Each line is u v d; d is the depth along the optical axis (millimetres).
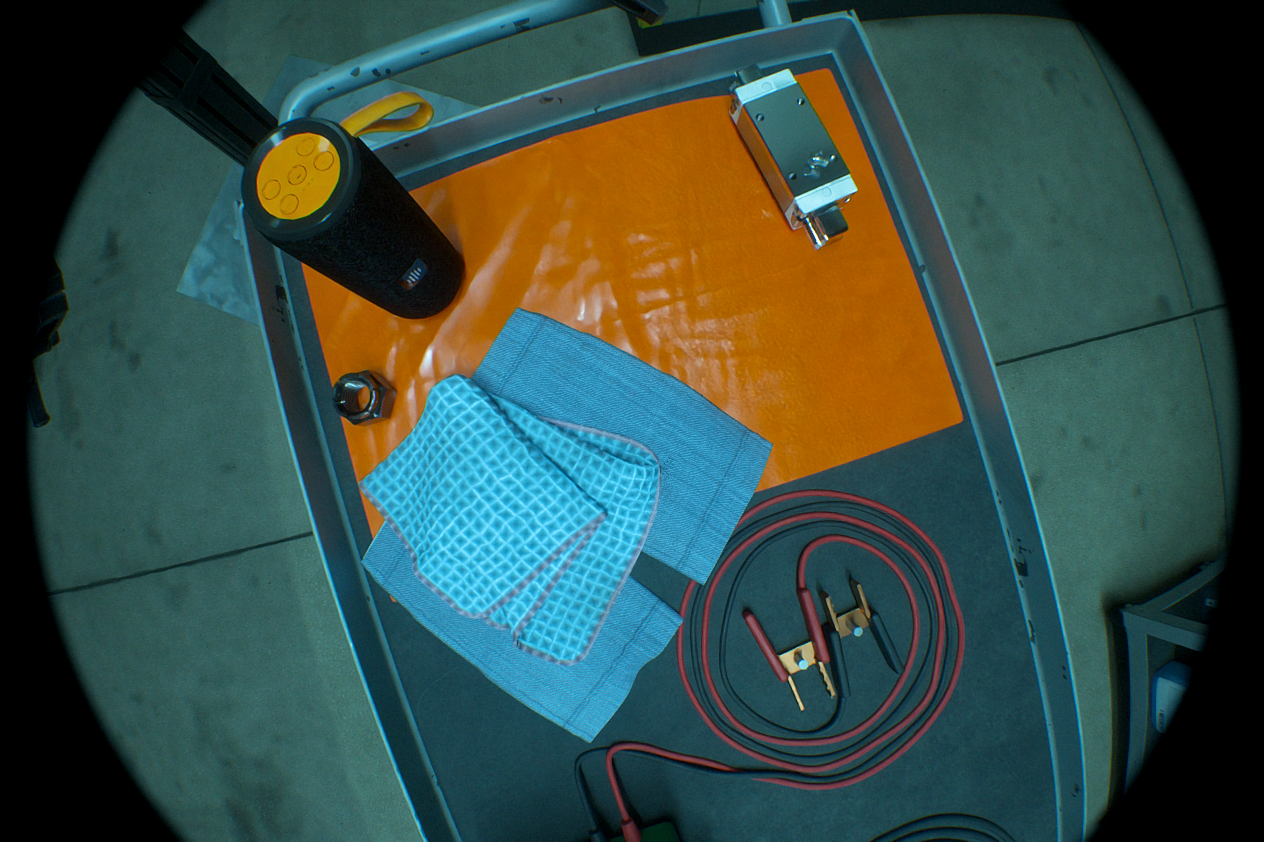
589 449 375
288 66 787
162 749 1206
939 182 1260
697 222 400
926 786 385
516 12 368
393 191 266
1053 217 1258
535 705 384
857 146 402
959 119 1267
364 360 396
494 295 397
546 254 399
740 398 395
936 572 389
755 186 401
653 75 385
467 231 399
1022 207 1259
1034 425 1238
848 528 390
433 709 387
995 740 386
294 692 1215
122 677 1213
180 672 1215
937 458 394
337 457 394
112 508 1230
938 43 1275
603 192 400
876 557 391
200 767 1205
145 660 1216
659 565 391
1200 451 1236
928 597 388
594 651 382
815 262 398
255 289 361
